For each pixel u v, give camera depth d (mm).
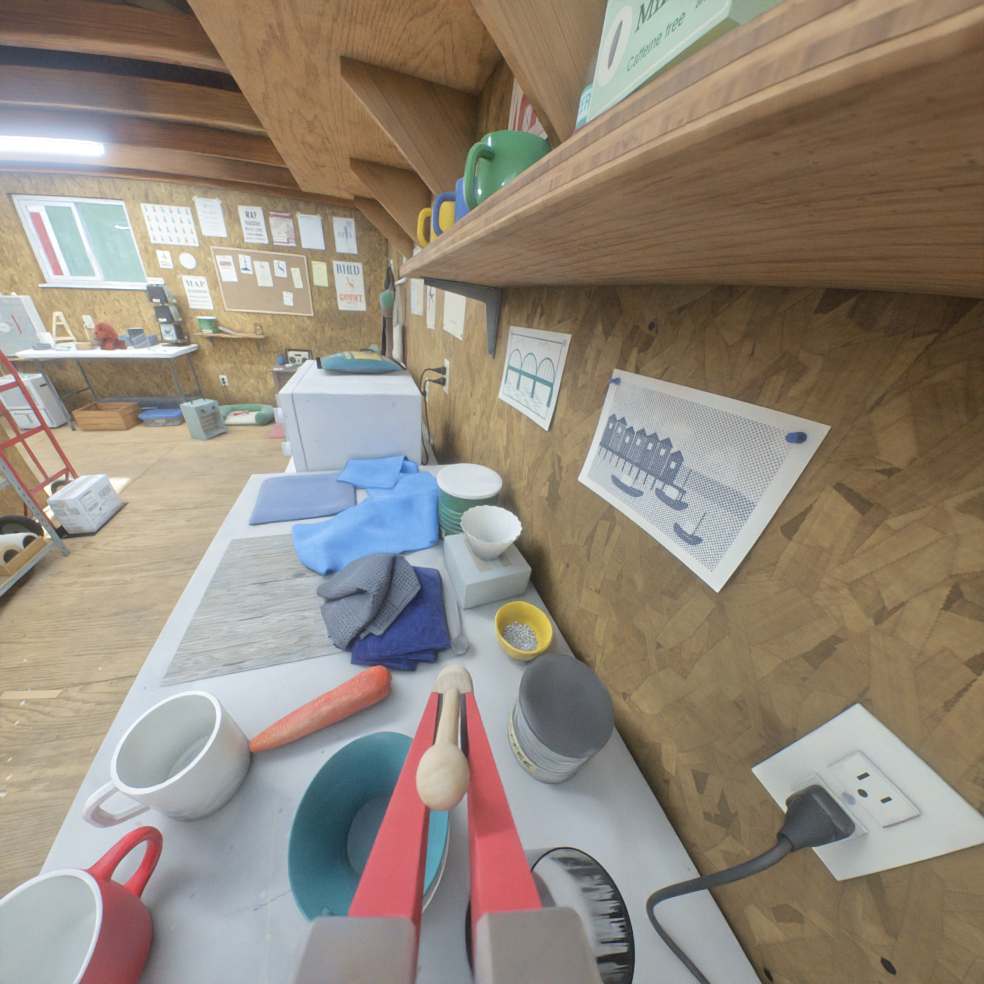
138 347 2701
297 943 218
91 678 1089
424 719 107
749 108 53
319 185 1320
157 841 227
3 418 2837
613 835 294
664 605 310
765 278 181
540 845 284
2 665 1067
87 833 247
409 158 664
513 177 290
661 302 284
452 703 115
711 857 270
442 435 1266
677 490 285
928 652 146
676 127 67
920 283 123
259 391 3566
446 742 72
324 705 336
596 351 375
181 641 407
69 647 1168
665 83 67
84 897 198
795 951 202
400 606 447
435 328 1241
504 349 629
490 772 81
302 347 3466
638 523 332
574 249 192
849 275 138
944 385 136
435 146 666
